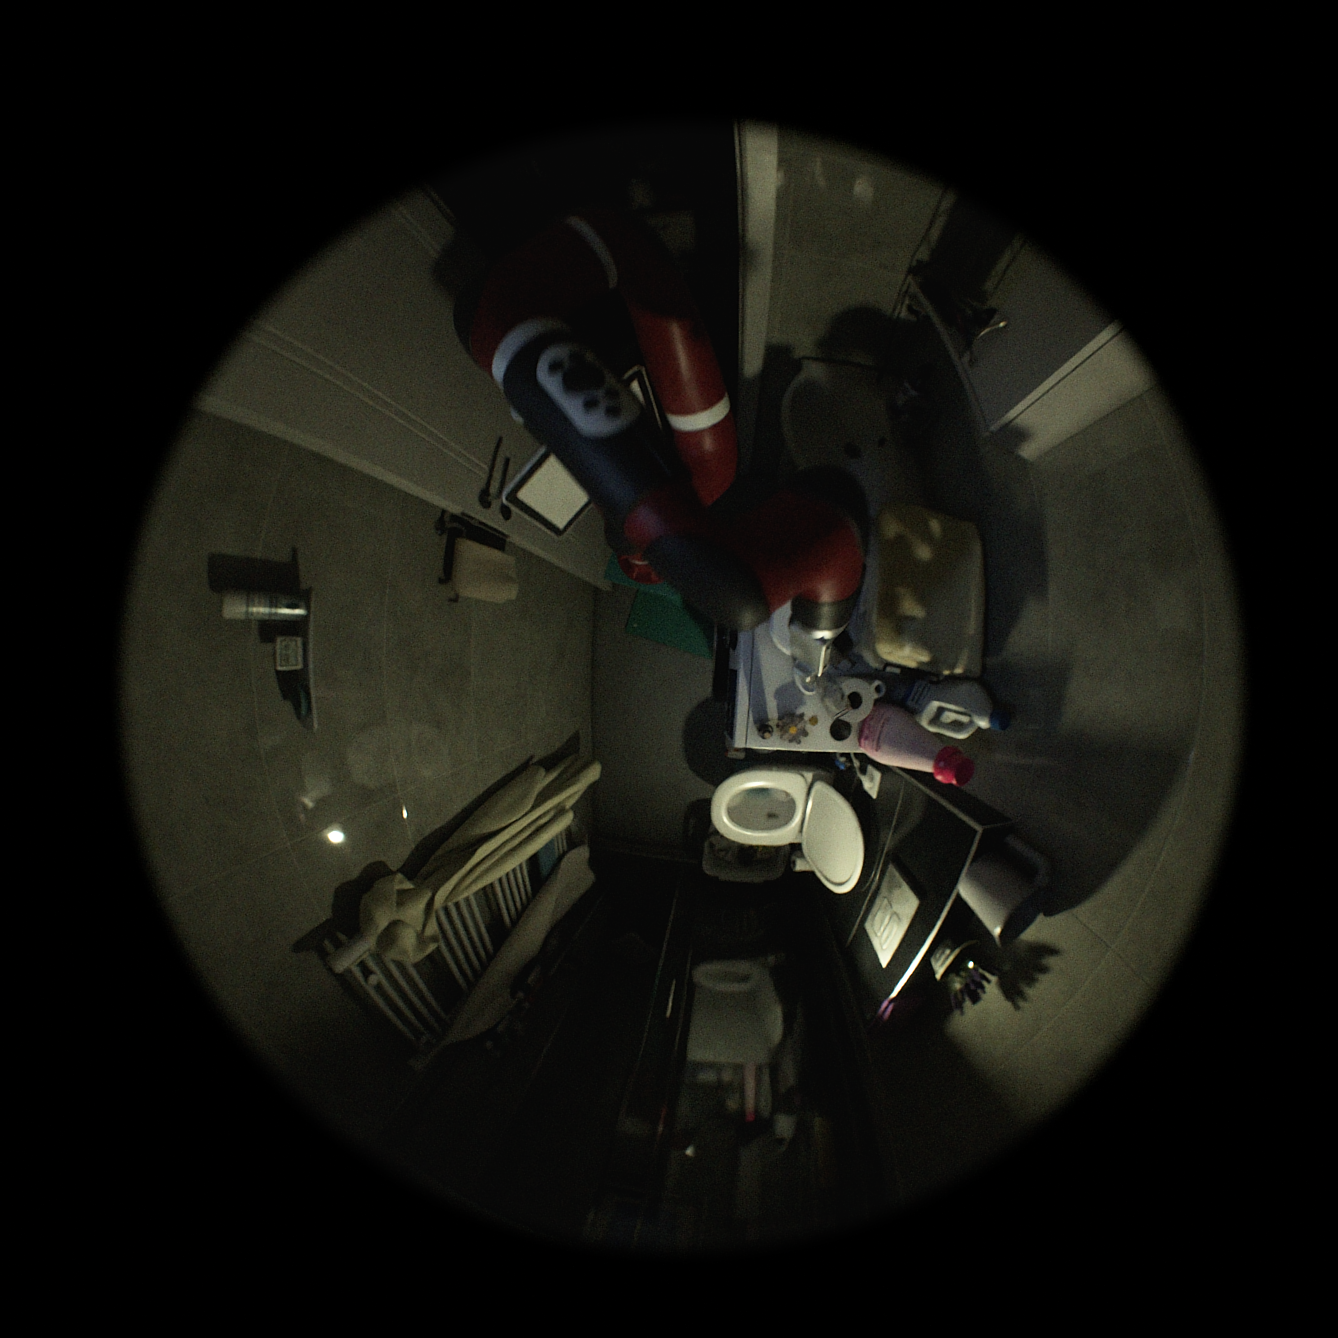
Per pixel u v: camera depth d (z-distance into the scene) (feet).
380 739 1.611
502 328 0.404
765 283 1.232
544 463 0.998
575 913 4.889
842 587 0.894
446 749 2.313
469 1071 1.355
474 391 1.489
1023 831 1.078
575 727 5.117
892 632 1.630
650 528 0.643
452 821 2.315
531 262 0.301
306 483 0.736
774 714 2.510
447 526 1.937
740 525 0.677
